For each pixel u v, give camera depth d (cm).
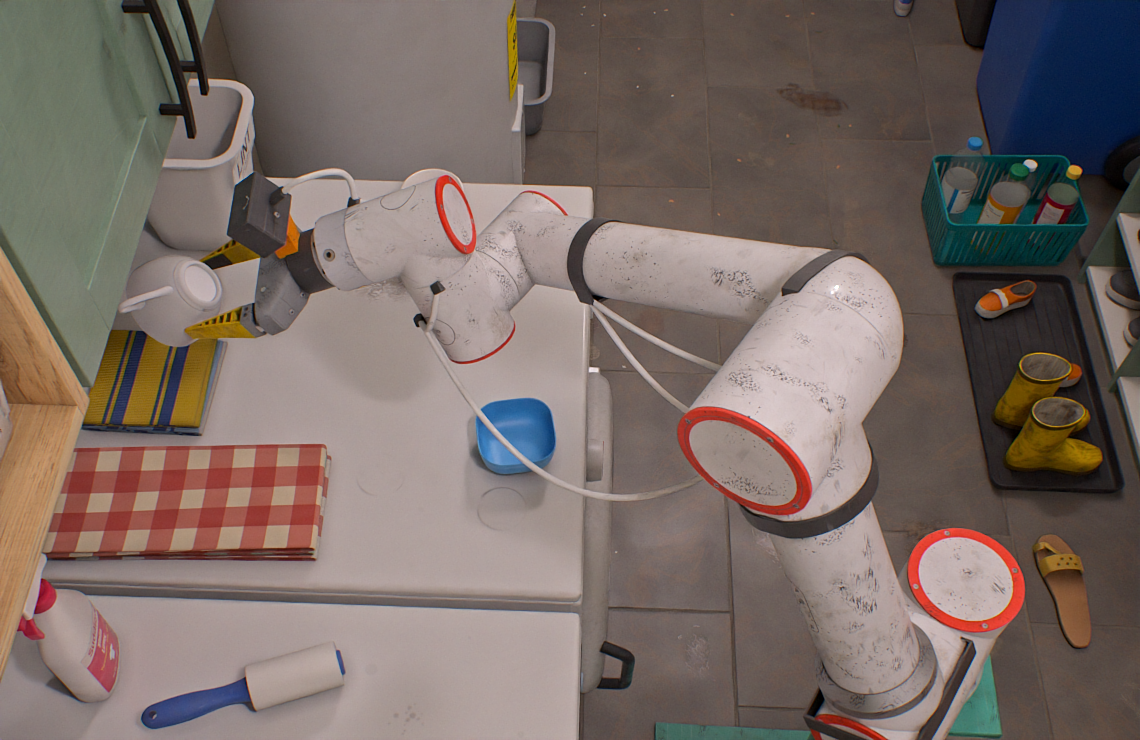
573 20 355.1
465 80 214.3
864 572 101.2
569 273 117.6
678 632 244.7
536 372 161.5
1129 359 267.9
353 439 155.4
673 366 282.9
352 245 114.0
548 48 326.9
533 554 146.0
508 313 122.5
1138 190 269.7
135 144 116.0
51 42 98.4
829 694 113.9
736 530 258.1
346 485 151.5
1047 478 265.0
